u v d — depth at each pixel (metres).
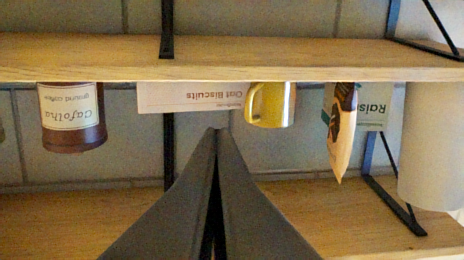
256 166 0.795
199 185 0.068
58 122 0.514
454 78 0.525
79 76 0.435
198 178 0.071
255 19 0.693
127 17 0.653
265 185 0.789
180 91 0.542
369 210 0.720
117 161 0.737
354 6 0.718
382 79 0.505
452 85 0.571
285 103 0.561
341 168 0.571
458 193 0.607
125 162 0.740
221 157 0.080
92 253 0.576
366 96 0.624
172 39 0.588
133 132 0.723
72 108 0.511
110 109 0.701
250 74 0.470
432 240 0.644
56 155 0.711
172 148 0.741
